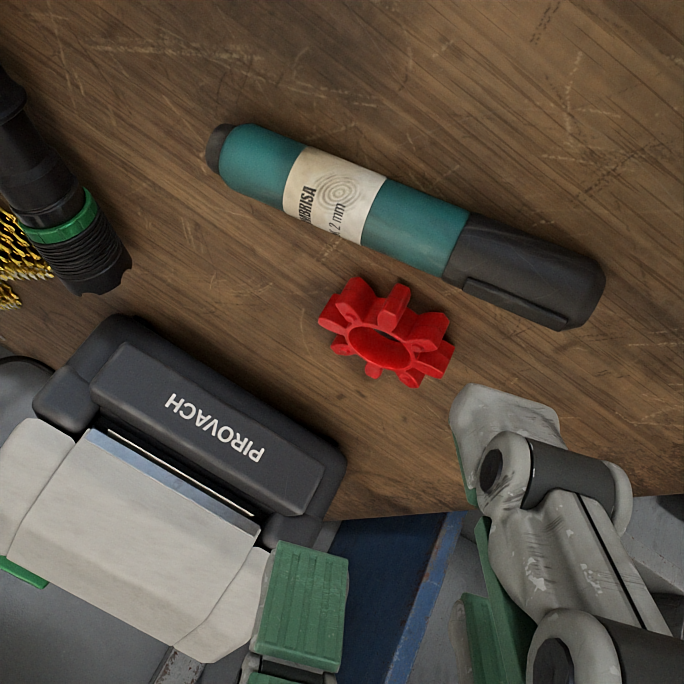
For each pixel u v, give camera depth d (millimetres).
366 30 135
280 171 162
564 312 151
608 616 66
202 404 315
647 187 136
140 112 198
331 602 138
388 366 231
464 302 202
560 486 89
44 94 215
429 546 503
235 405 354
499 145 144
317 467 329
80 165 245
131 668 602
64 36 184
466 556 778
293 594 137
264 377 351
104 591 339
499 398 118
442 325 206
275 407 387
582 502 86
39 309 452
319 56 147
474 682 134
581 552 75
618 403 210
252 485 313
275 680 118
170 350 351
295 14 140
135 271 309
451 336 223
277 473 319
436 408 280
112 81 191
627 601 69
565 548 78
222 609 331
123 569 321
